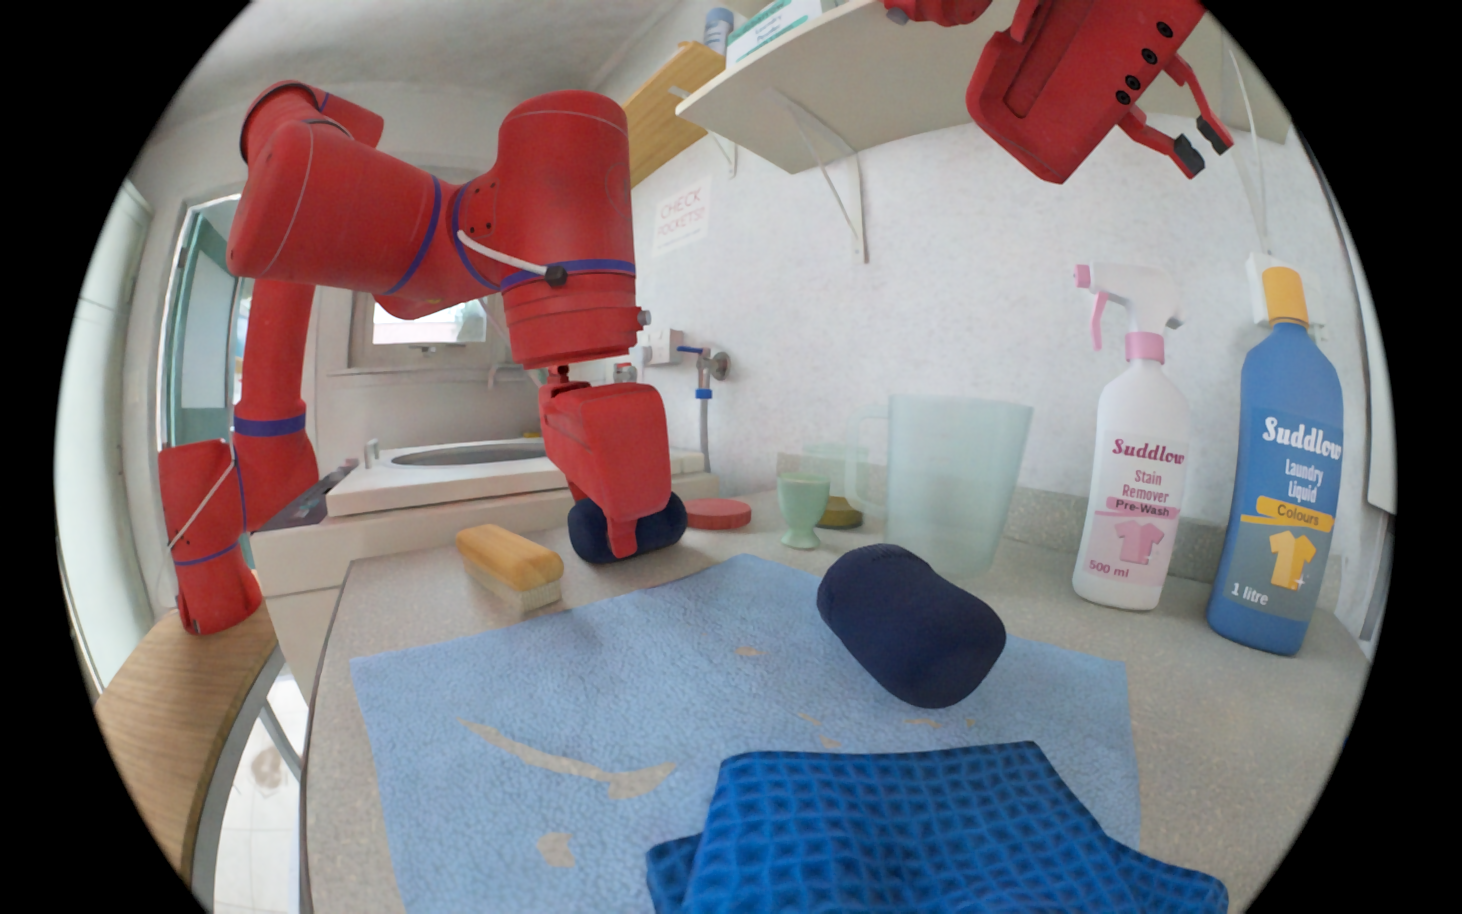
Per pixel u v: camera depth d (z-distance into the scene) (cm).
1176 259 19.7
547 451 36.4
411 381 115.6
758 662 19.3
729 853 7.6
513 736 12.8
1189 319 20.4
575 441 26.7
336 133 10.3
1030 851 6.5
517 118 17.6
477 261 22.8
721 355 72.7
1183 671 11.6
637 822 9.8
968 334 41.1
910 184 42.0
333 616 17.8
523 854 7.8
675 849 8.3
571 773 11.6
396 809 7.6
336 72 45.2
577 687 16.5
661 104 57.5
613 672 18.0
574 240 21.2
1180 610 17.5
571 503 45.5
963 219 38.2
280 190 8.0
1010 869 6.1
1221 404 18.9
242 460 33.3
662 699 16.3
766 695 16.7
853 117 38.1
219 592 26.4
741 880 6.7
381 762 9.2
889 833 8.6
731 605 25.4
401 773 9.1
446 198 19.9
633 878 7.8
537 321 22.7
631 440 22.0
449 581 25.7
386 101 73.3
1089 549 22.4
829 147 46.2
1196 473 22.2
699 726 14.7
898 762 11.7
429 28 51.3
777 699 16.5
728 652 20.3
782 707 15.9
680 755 13.1
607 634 21.3
